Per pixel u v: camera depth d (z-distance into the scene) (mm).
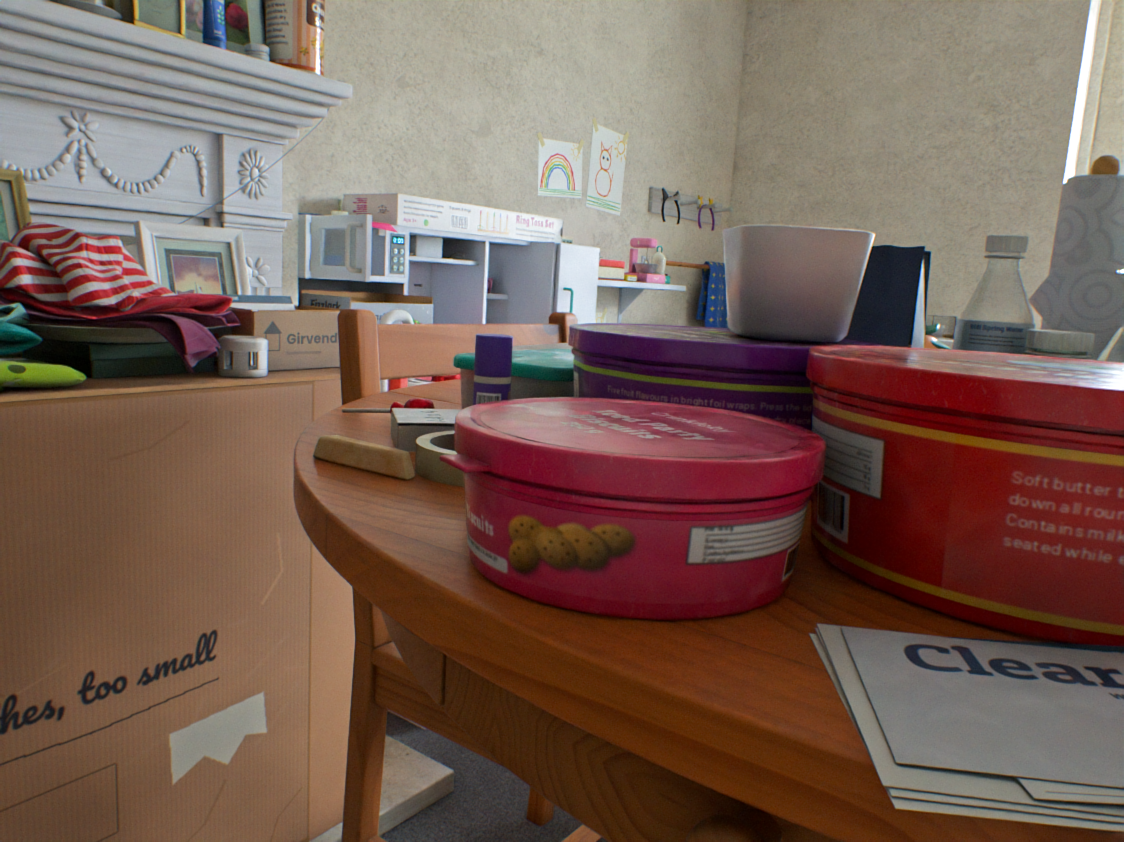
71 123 1259
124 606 998
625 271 3134
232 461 1086
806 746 247
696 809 342
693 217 3432
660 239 3293
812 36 3417
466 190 2431
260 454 1118
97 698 987
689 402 511
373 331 995
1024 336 710
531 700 313
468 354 725
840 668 290
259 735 1183
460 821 1422
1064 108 2931
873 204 3339
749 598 336
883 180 3308
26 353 1092
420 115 2257
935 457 340
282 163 1619
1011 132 3033
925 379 335
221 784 1144
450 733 957
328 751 1292
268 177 1513
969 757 235
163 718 1060
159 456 1006
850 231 535
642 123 3080
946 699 269
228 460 1081
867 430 367
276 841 1235
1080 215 789
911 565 355
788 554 350
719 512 316
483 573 359
